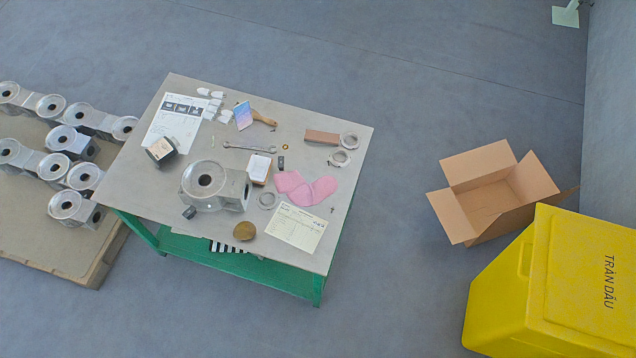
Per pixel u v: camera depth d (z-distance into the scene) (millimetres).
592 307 1404
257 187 1738
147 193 1718
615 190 2247
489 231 2256
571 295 1420
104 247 2273
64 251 2253
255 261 2235
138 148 1812
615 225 1558
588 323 1380
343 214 1690
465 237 2270
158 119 1880
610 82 2654
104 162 2497
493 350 2001
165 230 2304
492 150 2502
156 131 1852
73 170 2337
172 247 2263
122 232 2441
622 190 2184
